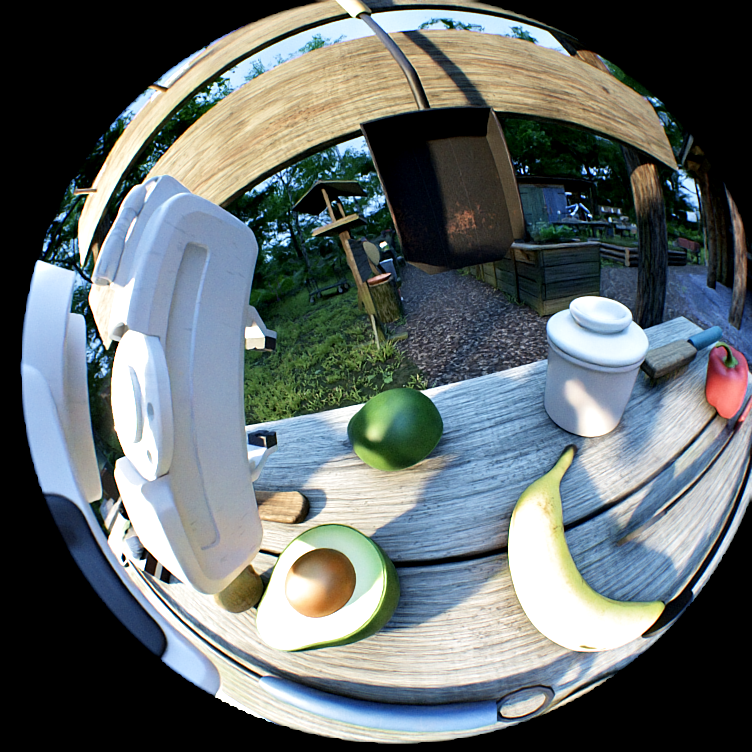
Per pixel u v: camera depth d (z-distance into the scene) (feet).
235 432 0.320
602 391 0.420
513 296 7.121
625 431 0.456
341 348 7.570
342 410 1.012
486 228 0.585
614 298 5.128
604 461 0.427
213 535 0.218
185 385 0.226
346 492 0.636
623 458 0.398
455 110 0.324
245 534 0.286
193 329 0.236
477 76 0.268
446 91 0.332
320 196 4.492
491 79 0.266
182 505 0.175
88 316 8.808
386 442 0.542
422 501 0.551
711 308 2.302
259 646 0.184
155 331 0.166
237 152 0.414
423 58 0.232
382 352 6.049
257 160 0.451
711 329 0.311
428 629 0.254
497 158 0.439
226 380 0.307
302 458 0.810
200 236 0.210
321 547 0.356
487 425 0.705
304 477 0.724
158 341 0.168
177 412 0.208
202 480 0.229
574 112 0.265
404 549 0.444
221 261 0.268
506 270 7.103
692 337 0.383
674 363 0.403
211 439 0.262
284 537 0.521
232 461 0.302
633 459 0.376
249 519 0.310
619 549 0.224
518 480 0.508
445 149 0.455
